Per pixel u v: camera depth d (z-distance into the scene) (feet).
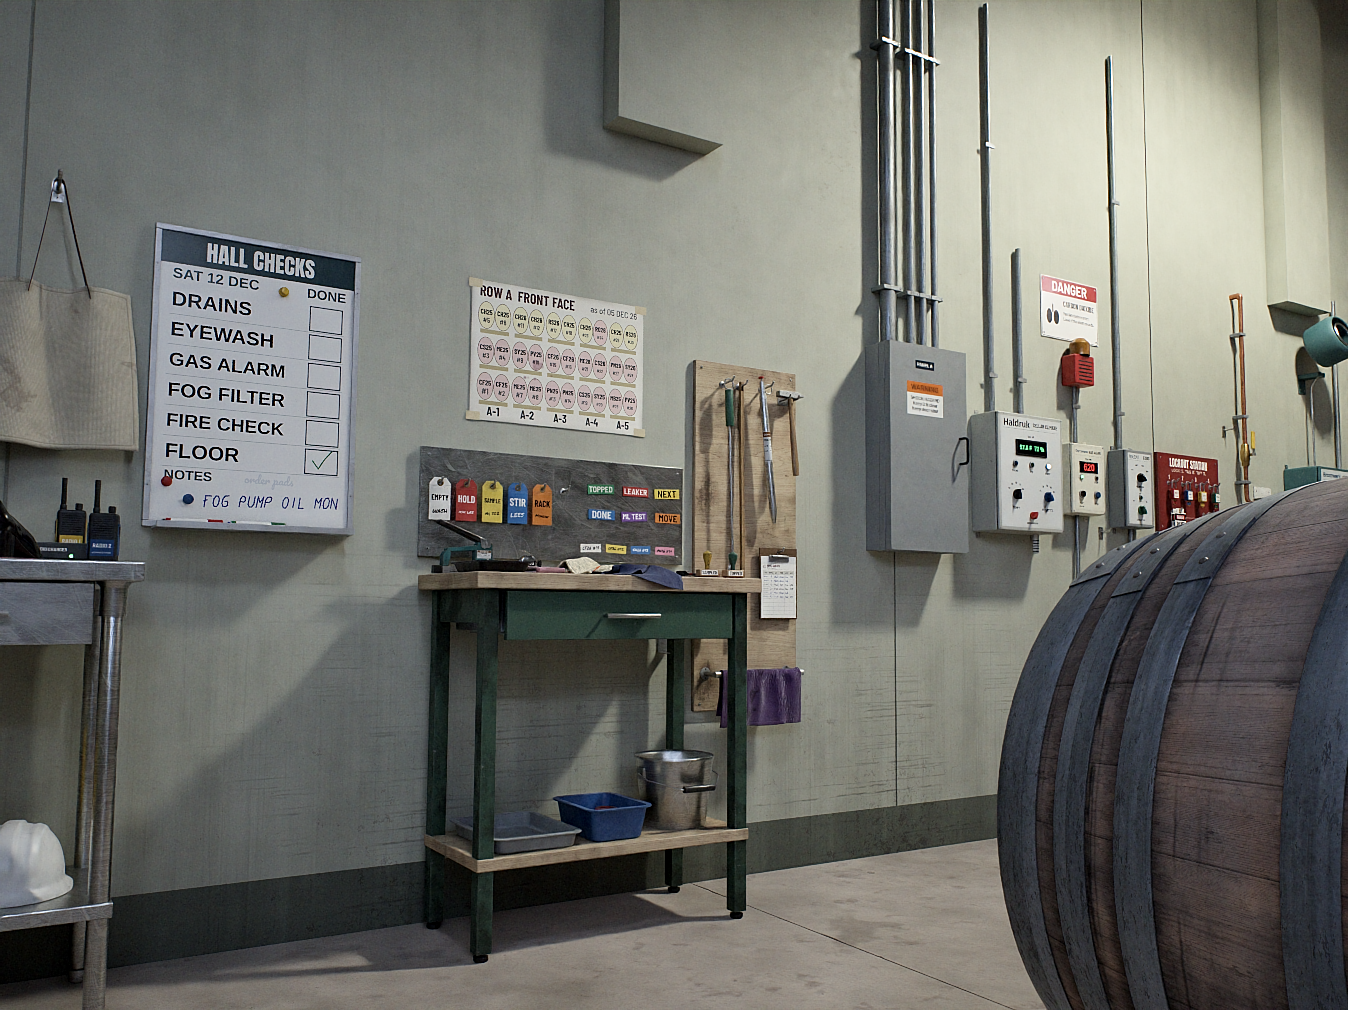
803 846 11.922
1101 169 15.414
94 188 8.677
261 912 8.982
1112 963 2.990
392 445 9.809
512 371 10.460
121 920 8.448
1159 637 3.047
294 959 8.636
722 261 11.855
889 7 13.124
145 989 7.936
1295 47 17.735
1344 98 19.115
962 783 13.235
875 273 13.022
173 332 8.876
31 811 8.184
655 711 11.057
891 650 12.773
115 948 8.415
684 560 11.354
